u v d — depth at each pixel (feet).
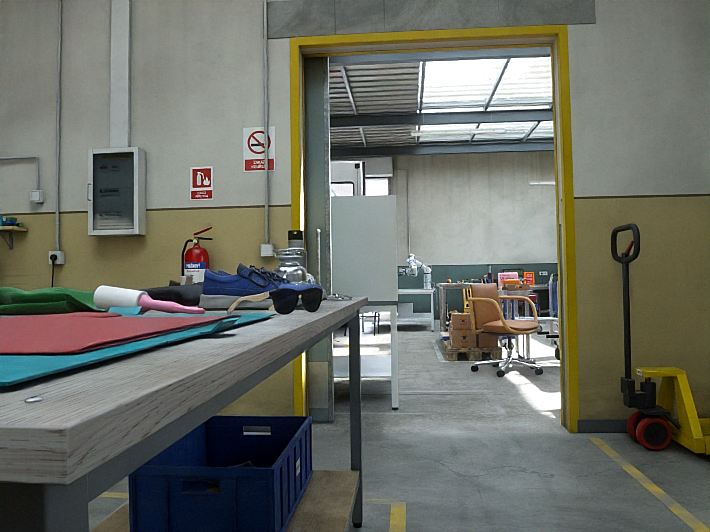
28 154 12.357
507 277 23.198
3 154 12.409
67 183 12.259
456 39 11.707
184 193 12.025
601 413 11.175
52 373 1.228
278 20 11.934
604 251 11.256
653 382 10.211
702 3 11.217
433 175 44.290
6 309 3.849
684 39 11.230
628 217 11.234
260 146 11.903
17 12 12.479
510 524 7.083
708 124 11.147
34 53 12.413
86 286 12.157
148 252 12.057
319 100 12.582
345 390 16.128
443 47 12.134
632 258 9.871
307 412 12.188
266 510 4.954
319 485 6.569
